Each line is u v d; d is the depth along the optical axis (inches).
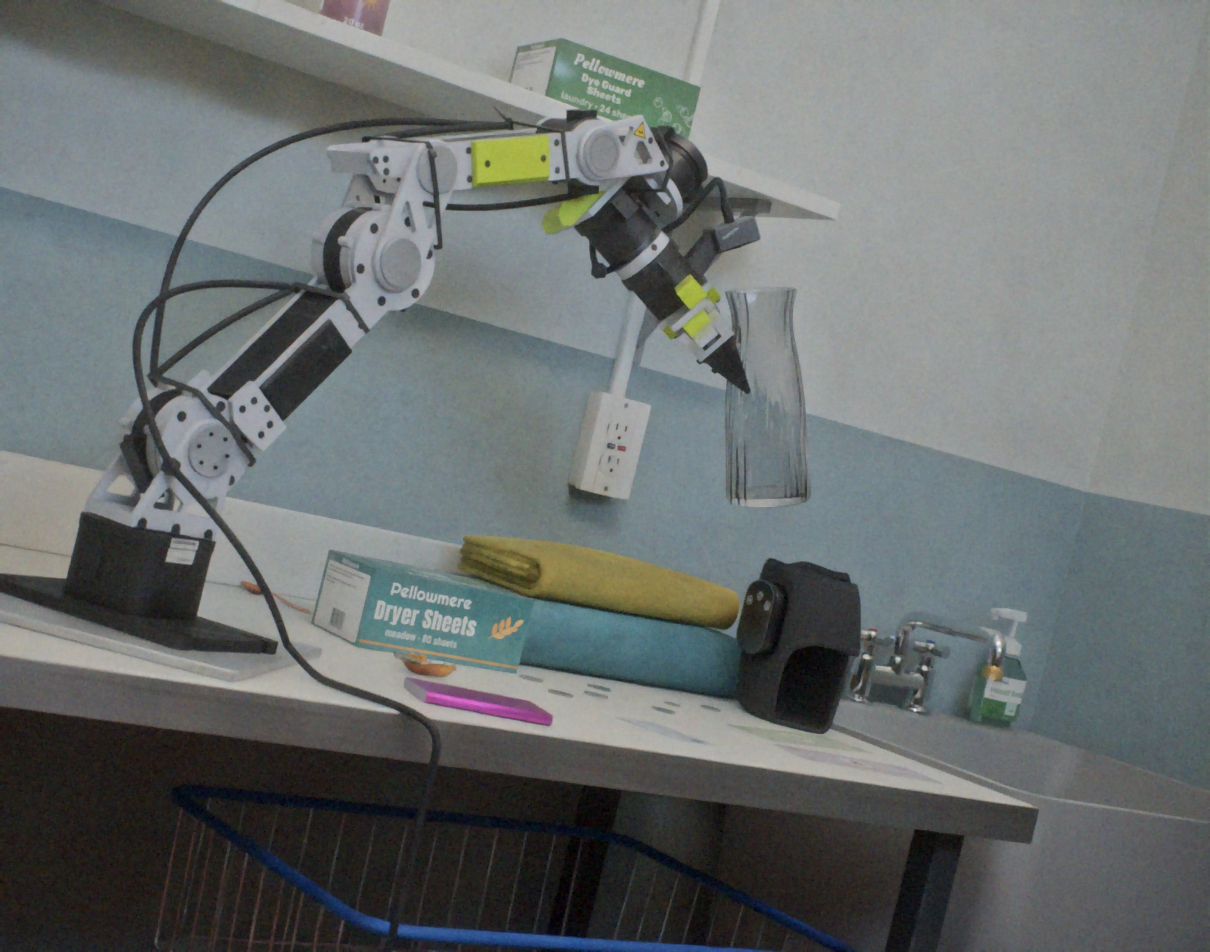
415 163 64.94
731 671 84.82
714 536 97.06
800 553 100.09
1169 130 110.02
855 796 69.21
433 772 58.81
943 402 103.84
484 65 86.86
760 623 81.41
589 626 80.41
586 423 91.70
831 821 86.46
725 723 76.67
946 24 100.47
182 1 72.95
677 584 83.77
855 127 98.26
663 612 83.55
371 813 80.07
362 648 72.43
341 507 86.07
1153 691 104.09
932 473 104.11
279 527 83.70
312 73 82.09
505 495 90.40
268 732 56.85
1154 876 82.21
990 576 107.36
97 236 78.74
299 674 61.80
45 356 78.29
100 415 79.80
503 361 89.39
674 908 98.88
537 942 64.95
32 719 80.01
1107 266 108.89
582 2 89.05
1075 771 104.66
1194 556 103.62
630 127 71.14
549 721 63.58
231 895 85.79
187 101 79.95
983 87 102.36
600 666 81.05
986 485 106.29
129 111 78.74
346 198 66.76
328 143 83.45
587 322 91.48
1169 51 109.19
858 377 100.54
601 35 89.80
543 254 89.74
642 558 94.94
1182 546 104.38
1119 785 102.18
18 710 79.65
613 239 72.36
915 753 82.79
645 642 81.97
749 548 98.31
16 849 80.39
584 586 81.19
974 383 104.82
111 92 78.26
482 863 92.45
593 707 71.59
